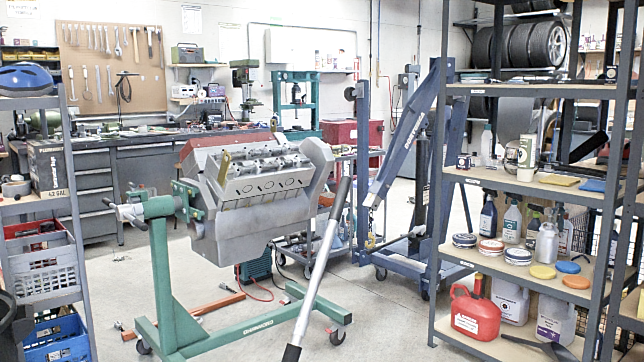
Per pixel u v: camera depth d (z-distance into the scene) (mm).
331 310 2432
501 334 2250
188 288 3118
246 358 2312
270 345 2429
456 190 5916
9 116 3814
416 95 2849
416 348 2388
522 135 1888
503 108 4966
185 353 2065
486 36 6934
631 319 1628
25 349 2061
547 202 2326
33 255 1806
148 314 2759
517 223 2300
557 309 2161
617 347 2146
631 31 1509
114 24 4212
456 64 7673
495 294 2420
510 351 2135
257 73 4780
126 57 4328
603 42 6113
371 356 2323
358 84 3069
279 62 5304
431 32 7138
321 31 5779
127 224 4562
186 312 2066
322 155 2104
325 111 6022
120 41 4270
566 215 2132
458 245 2278
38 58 3725
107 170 3741
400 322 2655
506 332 2302
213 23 4856
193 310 2739
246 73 4699
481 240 2248
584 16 6445
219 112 4853
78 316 2152
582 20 6474
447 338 2307
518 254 2060
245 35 5117
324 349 2389
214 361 2286
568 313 2149
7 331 1354
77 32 4010
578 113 4847
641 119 1522
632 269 1985
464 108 2492
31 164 1874
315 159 2147
